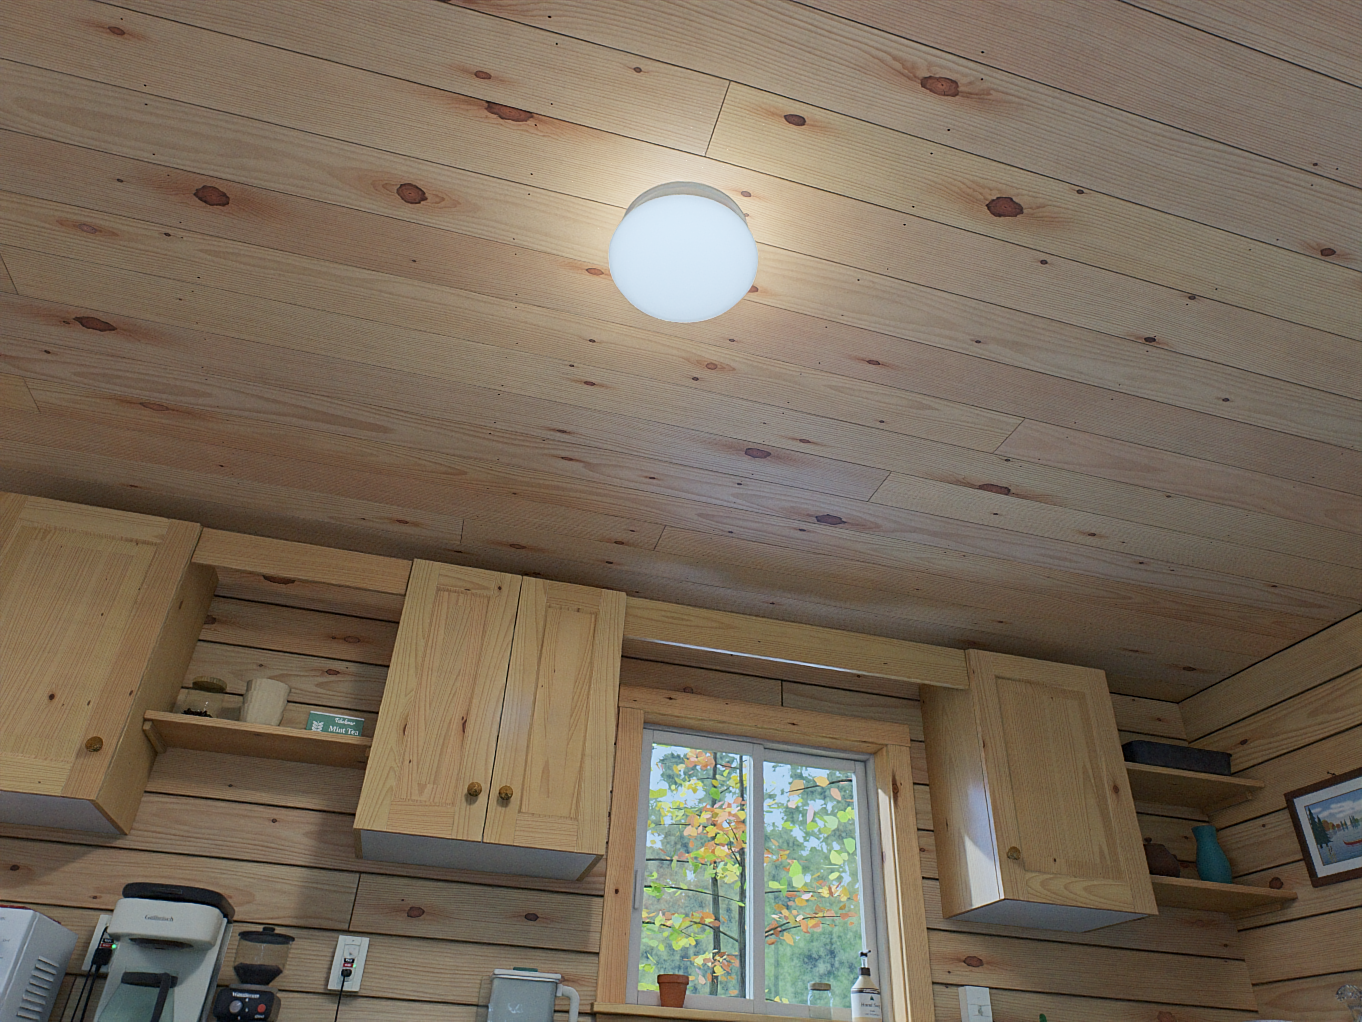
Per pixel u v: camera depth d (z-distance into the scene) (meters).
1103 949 2.736
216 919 1.970
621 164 1.535
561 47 1.372
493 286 1.775
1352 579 2.530
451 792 2.199
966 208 1.577
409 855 2.303
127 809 2.215
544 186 1.579
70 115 1.506
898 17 1.312
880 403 2.009
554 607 2.515
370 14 1.343
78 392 2.104
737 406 2.039
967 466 2.183
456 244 1.693
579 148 1.513
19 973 1.792
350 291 1.804
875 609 2.802
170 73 1.435
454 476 2.315
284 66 1.417
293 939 2.085
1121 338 1.814
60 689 2.095
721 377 1.962
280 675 2.550
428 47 1.381
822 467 2.213
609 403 2.051
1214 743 3.092
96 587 2.233
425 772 2.201
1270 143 1.449
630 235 1.532
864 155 1.500
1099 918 2.559
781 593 2.745
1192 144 1.457
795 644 2.664
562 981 2.333
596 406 2.061
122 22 1.370
